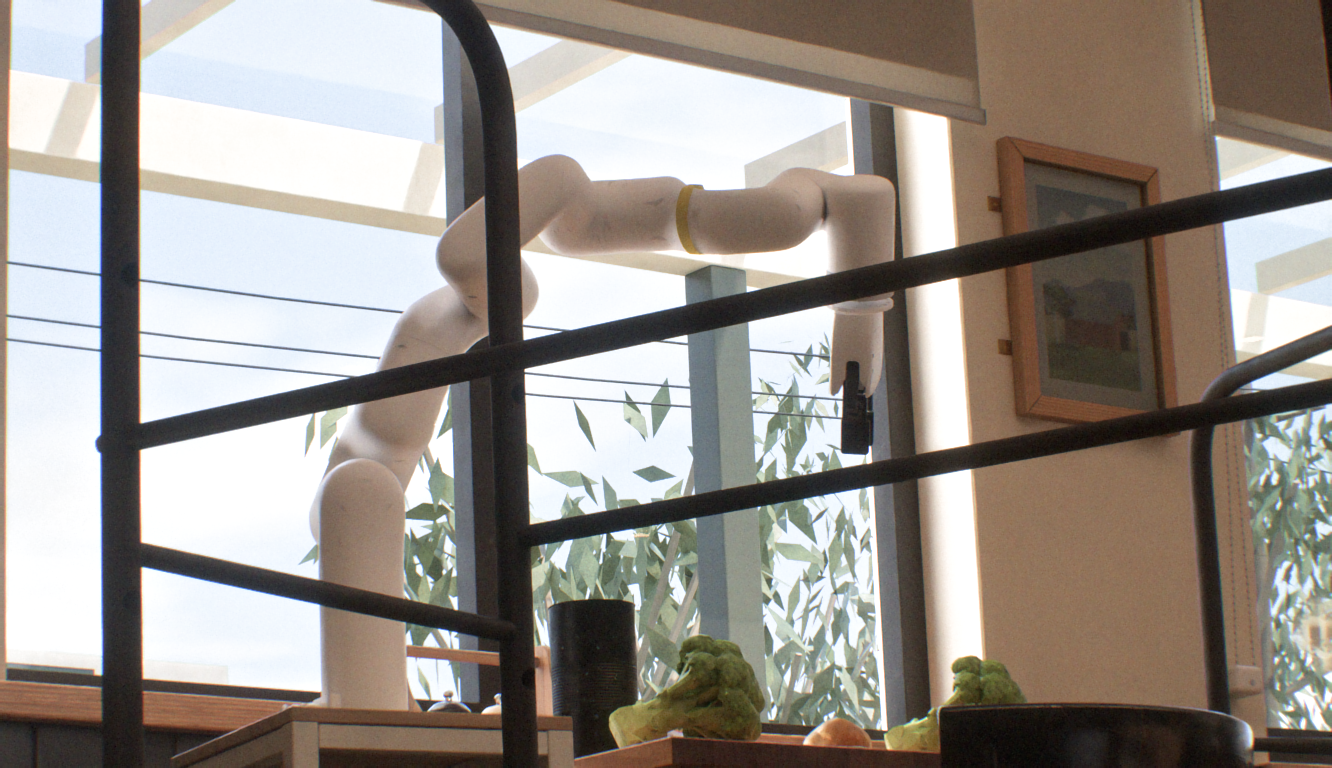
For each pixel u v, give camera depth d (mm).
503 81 2876
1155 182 5474
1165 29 5619
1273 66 5711
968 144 5278
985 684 3968
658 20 4912
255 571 2492
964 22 5286
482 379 4784
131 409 2398
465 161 4853
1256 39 5700
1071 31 5479
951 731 3483
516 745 2736
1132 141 5505
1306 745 4292
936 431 5206
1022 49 5401
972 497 5122
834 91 5077
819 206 3721
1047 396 5216
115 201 2434
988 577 5093
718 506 2678
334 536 3707
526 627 2763
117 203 2433
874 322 3739
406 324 3796
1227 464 5384
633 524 2722
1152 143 5533
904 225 5326
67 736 4123
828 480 2624
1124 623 5243
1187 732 3580
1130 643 5241
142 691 2356
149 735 4193
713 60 4947
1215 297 5539
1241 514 5458
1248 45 5684
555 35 4785
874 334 3741
